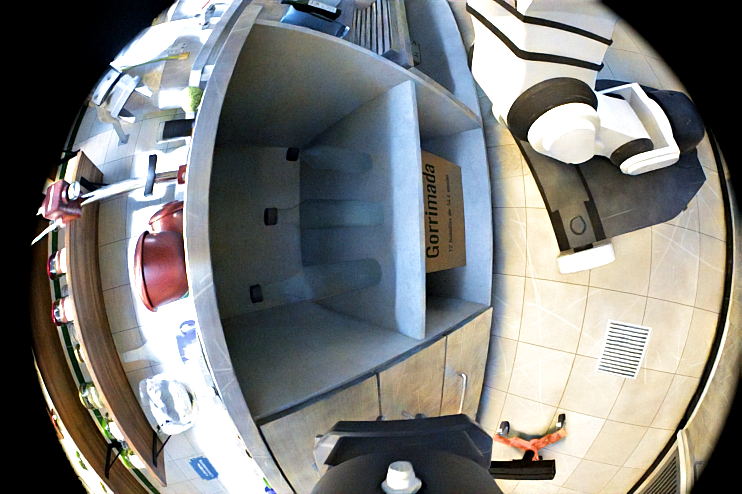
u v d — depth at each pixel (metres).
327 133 0.646
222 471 0.663
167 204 0.278
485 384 0.956
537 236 0.701
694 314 0.240
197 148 0.148
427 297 0.902
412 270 0.511
